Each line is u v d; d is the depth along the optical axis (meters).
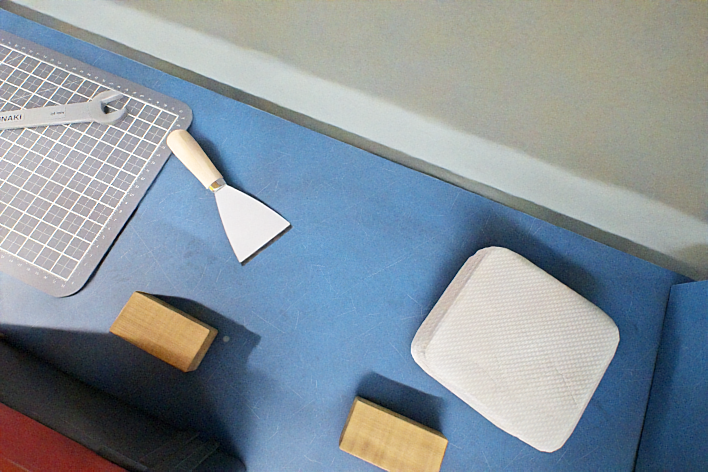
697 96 0.277
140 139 0.494
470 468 0.386
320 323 0.428
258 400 0.404
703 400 0.348
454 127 0.429
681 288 0.425
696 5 0.226
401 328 0.427
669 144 0.327
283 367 0.414
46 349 0.418
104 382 0.409
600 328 0.374
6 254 0.448
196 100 0.514
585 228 0.511
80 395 0.366
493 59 0.322
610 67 0.285
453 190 0.477
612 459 0.389
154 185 0.477
